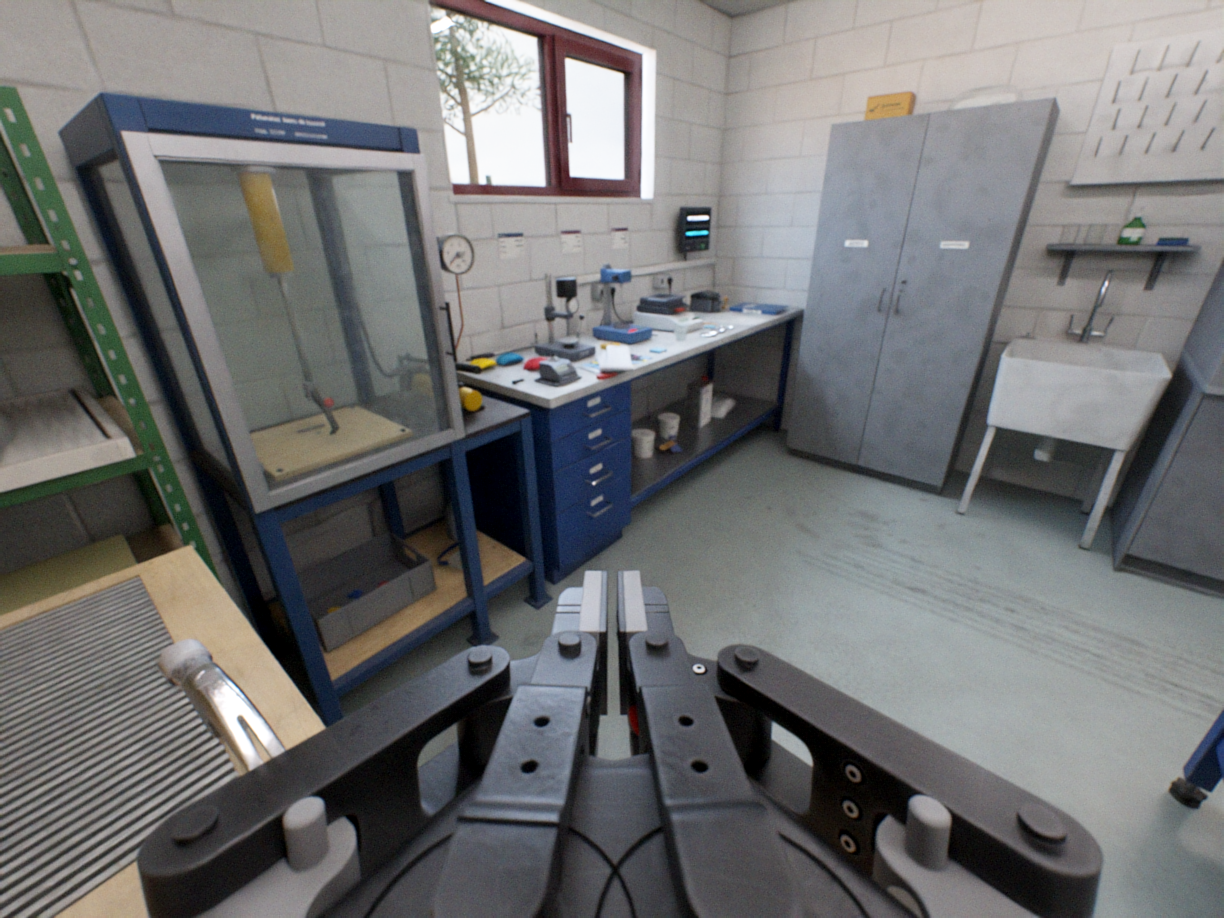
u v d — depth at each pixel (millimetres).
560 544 2147
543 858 57
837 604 2129
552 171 2589
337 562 1898
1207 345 2043
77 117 1049
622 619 124
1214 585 2139
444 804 95
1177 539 2119
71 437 1159
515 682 107
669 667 103
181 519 1167
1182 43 2131
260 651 776
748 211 3517
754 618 2064
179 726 667
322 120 1133
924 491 2967
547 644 112
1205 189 2222
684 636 1983
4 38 1188
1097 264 2508
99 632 823
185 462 1656
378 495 2205
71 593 907
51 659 774
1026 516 2708
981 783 75
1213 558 2068
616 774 78
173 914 64
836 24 2868
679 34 2882
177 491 1148
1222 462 1965
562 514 2105
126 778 607
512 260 2418
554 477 2008
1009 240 2336
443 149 2035
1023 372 2341
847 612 2085
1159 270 2379
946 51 2611
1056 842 65
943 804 71
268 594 1962
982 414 3017
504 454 2173
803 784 98
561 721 81
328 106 1702
